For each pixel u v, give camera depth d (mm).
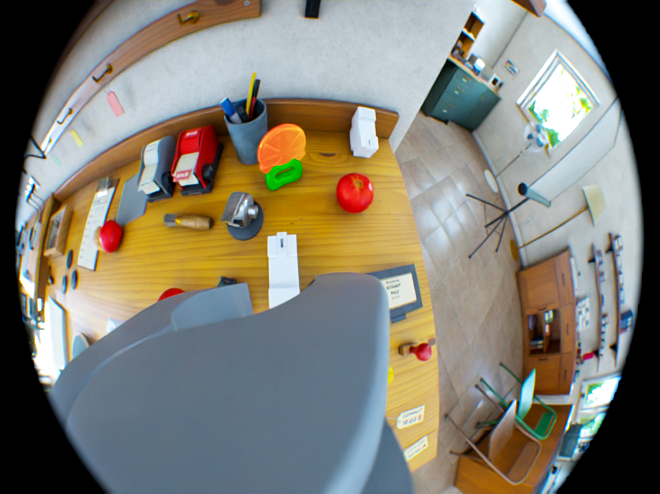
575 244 669
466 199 1570
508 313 1242
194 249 251
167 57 141
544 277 985
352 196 272
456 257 1296
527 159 1308
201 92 238
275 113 315
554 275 842
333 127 370
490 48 1100
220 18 125
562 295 701
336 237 302
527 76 835
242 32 169
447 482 587
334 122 358
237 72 232
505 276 1380
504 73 1200
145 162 212
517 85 1072
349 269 289
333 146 368
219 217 276
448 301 1157
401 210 346
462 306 1167
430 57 226
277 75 260
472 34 1007
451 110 1769
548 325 850
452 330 1088
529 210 1403
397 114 348
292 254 215
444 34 174
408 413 221
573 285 570
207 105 268
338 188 283
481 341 1094
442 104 1711
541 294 1003
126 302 184
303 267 277
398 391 235
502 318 1207
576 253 651
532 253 1377
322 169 342
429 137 1776
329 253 291
